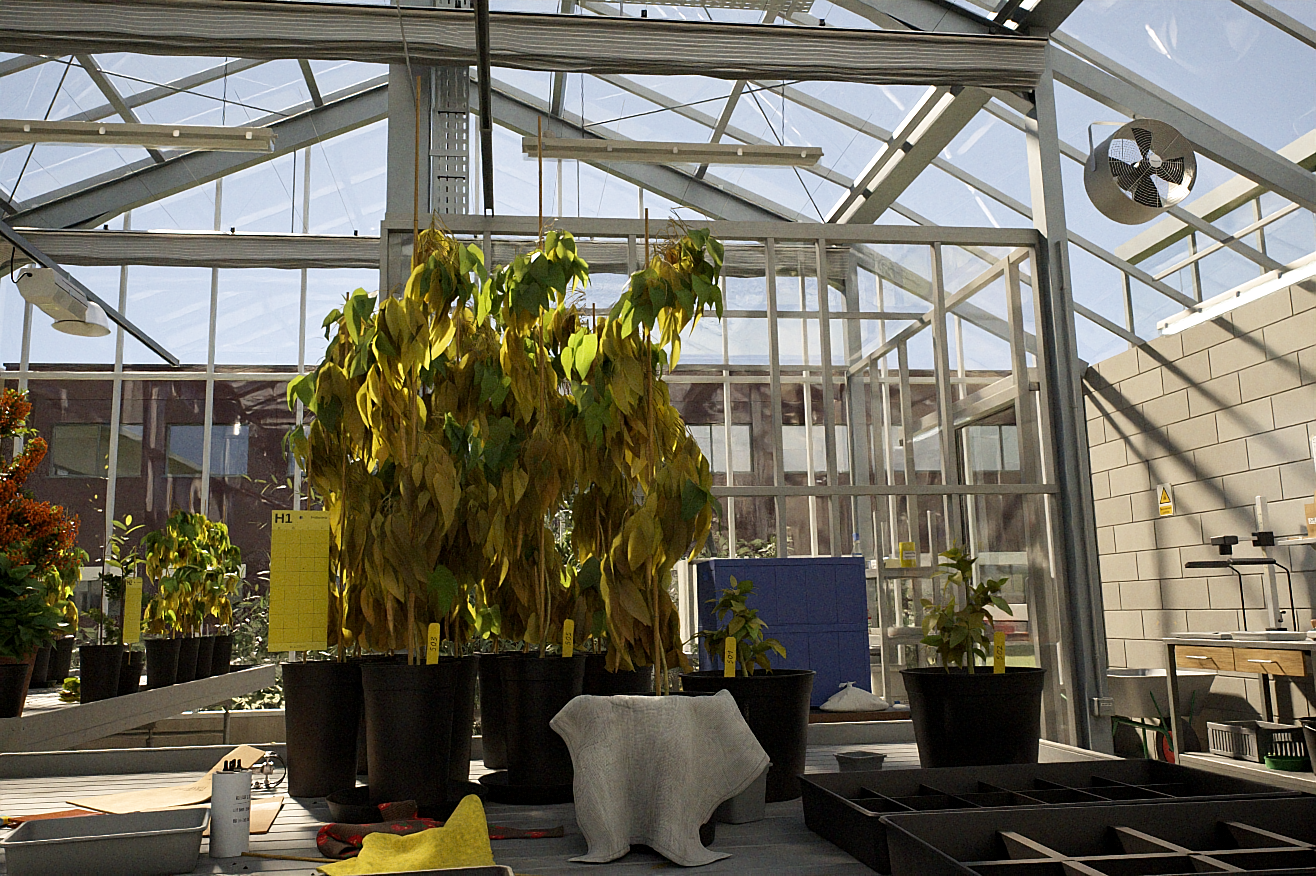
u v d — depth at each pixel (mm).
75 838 1304
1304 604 5973
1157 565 7316
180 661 5229
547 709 1836
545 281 1933
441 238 1919
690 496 1542
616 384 1577
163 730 7031
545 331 2229
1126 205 5134
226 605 6004
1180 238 7964
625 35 4766
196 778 2173
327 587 1982
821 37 4881
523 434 2300
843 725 2520
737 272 7790
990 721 1694
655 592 1580
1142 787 1536
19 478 3793
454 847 1356
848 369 7909
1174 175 5109
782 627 4198
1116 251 8579
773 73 4897
